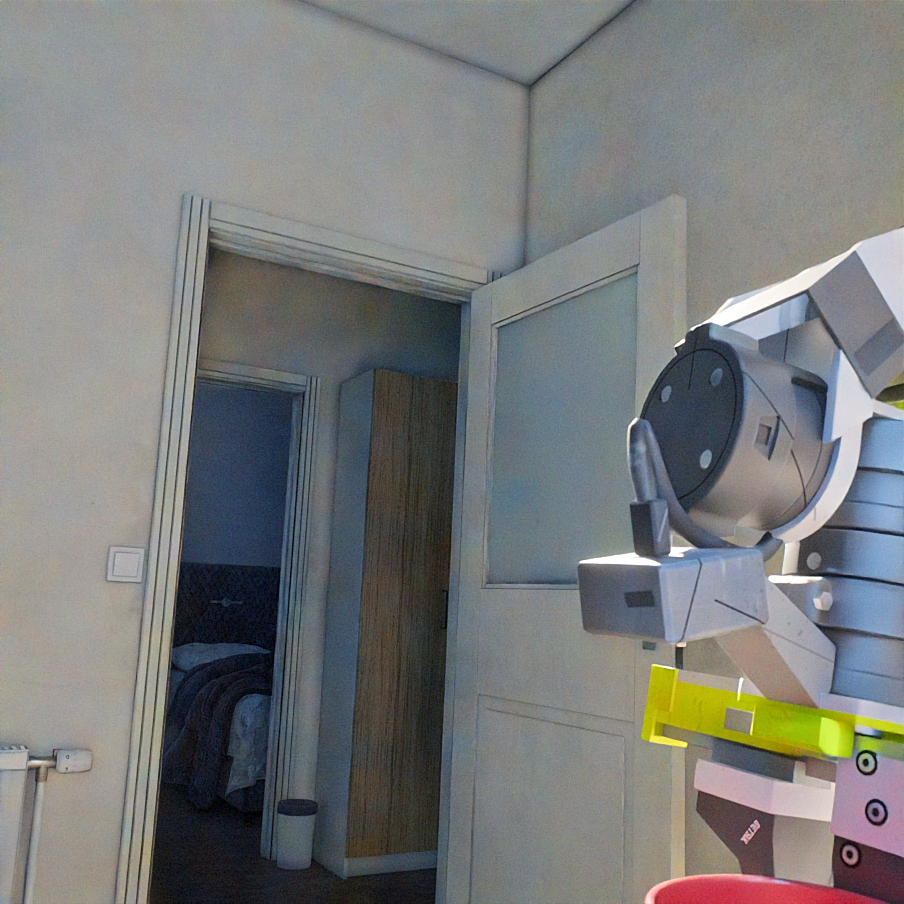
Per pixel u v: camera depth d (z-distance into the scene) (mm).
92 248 2304
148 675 2231
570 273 2401
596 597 296
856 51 1921
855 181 1884
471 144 2905
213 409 6932
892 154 1816
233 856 3992
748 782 338
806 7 2053
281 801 3958
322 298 4405
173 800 5035
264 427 7108
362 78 2742
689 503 305
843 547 322
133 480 2285
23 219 2234
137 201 2373
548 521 2380
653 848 1916
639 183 2489
